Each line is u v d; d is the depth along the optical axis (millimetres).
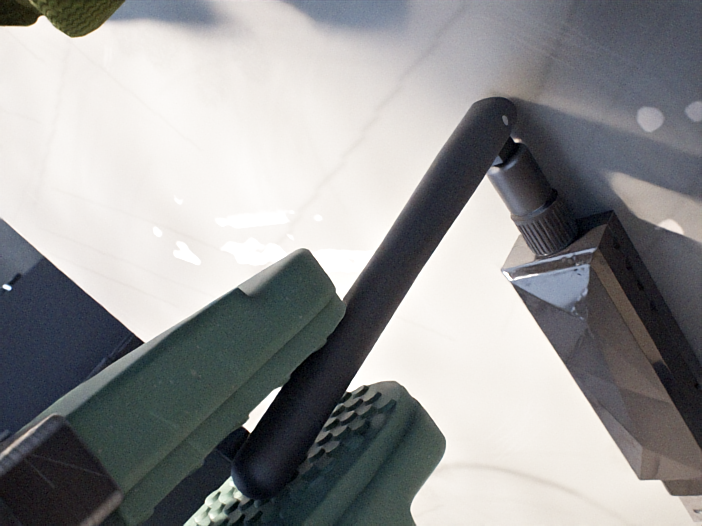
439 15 161
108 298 292
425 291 214
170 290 270
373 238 210
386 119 184
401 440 113
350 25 172
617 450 221
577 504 245
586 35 150
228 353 99
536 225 169
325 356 120
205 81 201
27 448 80
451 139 156
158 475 89
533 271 174
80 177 251
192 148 219
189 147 220
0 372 1682
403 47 169
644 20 143
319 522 100
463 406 239
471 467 257
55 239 282
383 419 114
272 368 103
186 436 92
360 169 197
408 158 188
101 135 233
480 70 165
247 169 215
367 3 166
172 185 233
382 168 194
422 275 211
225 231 236
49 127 242
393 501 107
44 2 154
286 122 198
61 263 291
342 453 112
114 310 295
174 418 91
